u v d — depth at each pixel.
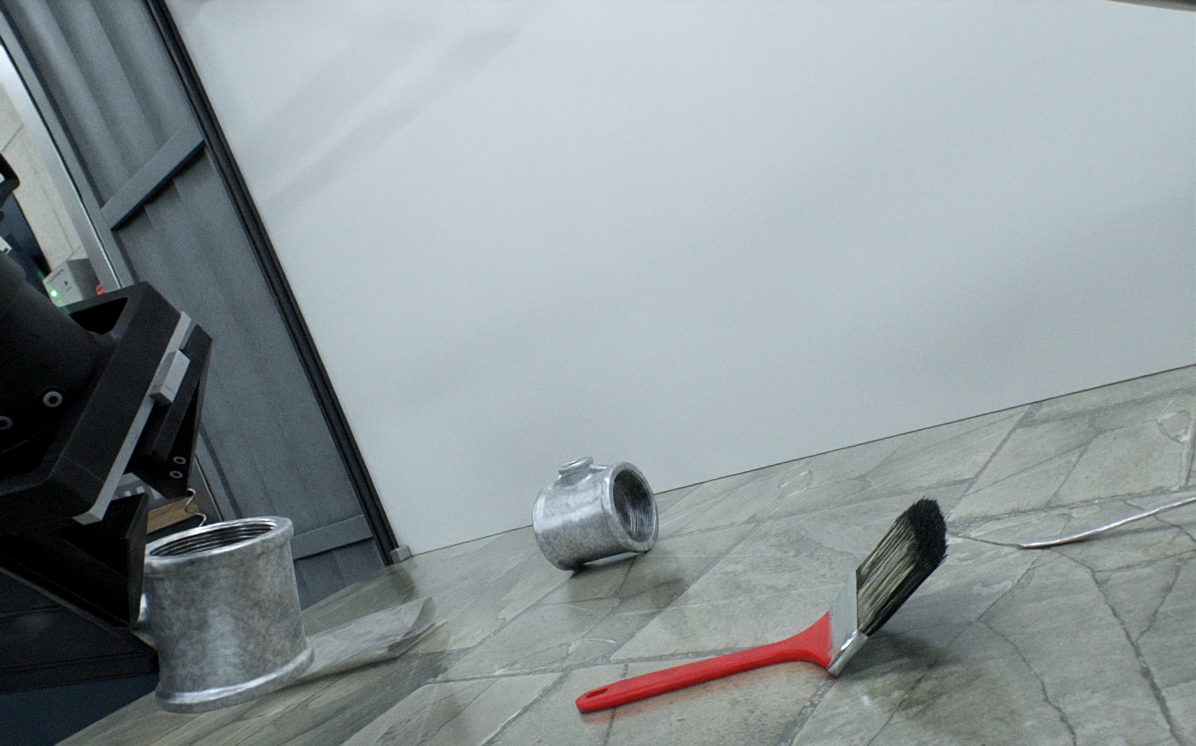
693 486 0.863
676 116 0.777
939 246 0.678
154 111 1.472
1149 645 0.289
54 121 1.615
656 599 0.537
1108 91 0.595
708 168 0.772
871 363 0.732
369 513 1.170
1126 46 0.584
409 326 1.056
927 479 0.571
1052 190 0.626
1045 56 0.609
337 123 1.034
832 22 0.682
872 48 0.670
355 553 1.484
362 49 0.979
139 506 0.314
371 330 1.099
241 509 1.645
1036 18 0.607
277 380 1.482
